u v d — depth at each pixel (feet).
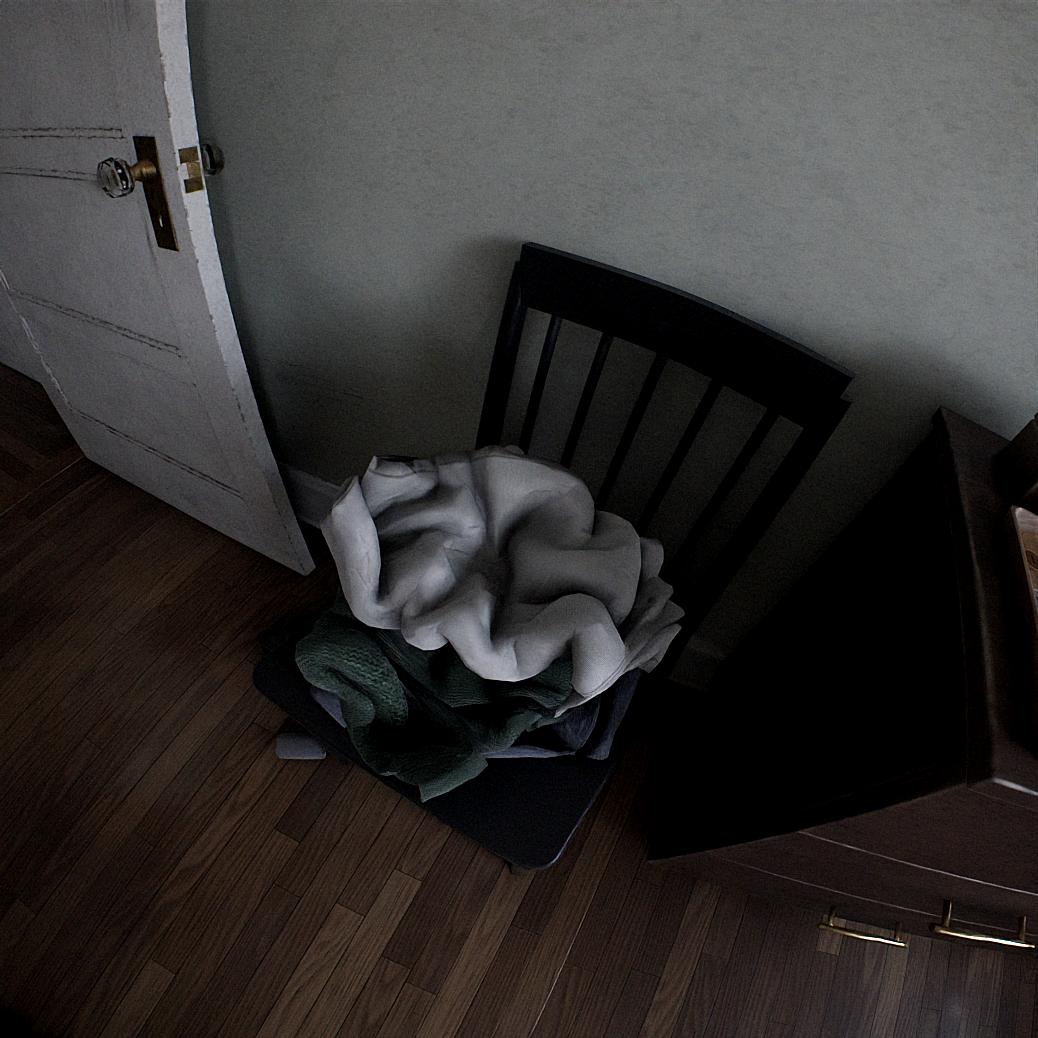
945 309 1.503
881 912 2.113
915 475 1.776
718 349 1.638
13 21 0.797
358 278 2.093
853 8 0.910
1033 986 2.728
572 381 2.227
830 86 1.102
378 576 1.225
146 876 2.066
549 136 1.435
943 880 1.403
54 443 3.655
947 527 1.384
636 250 1.693
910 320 1.576
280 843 2.452
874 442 1.984
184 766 2.530
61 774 2.203
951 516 1.310
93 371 2.535
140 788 2.351
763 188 1.403
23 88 1.046
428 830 2.759
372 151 1.592
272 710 2.934
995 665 0.904
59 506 3.294
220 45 1.269
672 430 2.268
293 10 1.150
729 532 2.628
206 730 2.712
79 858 1.969
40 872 1.825
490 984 2.274
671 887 2.875
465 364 2.323
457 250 1.871
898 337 1.636
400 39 1.225
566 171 1.523
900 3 0.862
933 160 1.170
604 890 2.779
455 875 2.630
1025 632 0.943
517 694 1.473
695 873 2.441
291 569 3.622
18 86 1.038
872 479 2.117
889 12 0.890
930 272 1.431
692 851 2.022
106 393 2.684
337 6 1.136
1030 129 1.000
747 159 1.345
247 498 2.981
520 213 1.687
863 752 1.241
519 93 1.332
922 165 1.193
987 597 1.034
